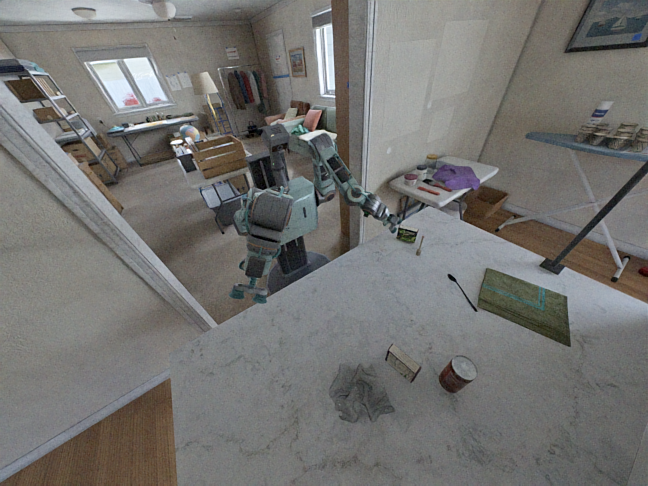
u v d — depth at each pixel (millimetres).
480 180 1537
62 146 3577
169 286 1065
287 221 418
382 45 1069
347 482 450
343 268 908
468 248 930
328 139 838
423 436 493
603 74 1541
